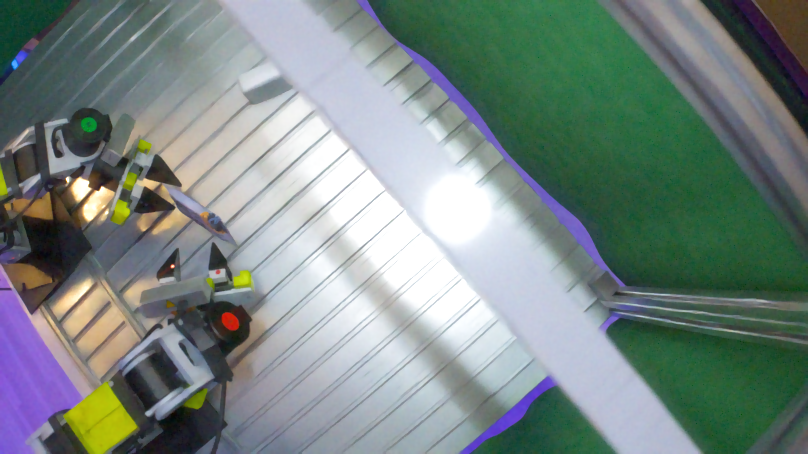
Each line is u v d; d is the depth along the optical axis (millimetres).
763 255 513
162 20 1062
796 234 351
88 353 1008
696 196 581
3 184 686
